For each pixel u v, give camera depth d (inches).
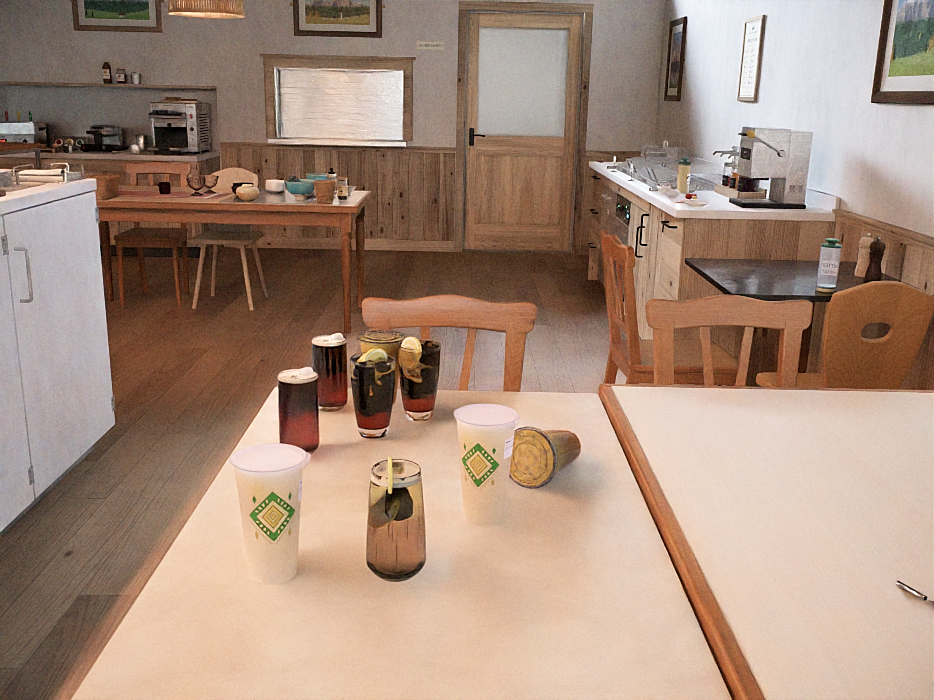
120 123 313.54
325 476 60.31
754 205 163.66
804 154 161.48
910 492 58.68
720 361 131.40
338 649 41.66
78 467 134.63
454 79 310.34
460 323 89.28
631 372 129.16
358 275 236.82
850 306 107.05
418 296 252.98
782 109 189.65
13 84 305.17
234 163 317.05
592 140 315.83
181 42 306.98
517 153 321.13
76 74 309.67
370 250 324.55
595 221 268.18
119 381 174.25
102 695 38.14
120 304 233.56
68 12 304.38
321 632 42.93
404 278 277.04
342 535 52.35
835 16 163.32
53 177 125.09
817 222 160.56
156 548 111.53
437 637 42.75
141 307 233.00
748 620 43.80
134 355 191.30
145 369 182.01
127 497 125.18
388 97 317.88
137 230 238.43
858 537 52.43
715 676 40.34
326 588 46.74
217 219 205.75
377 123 320.21
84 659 89.65
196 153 299.40
